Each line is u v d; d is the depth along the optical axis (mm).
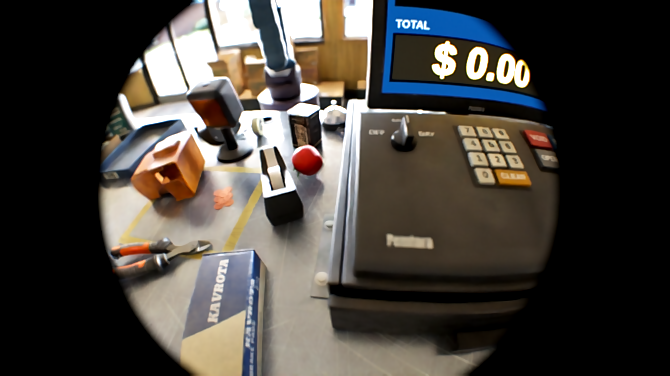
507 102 272
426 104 295
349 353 209
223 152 500
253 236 330
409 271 150
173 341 212
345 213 215
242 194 403
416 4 223
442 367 189
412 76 275
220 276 226
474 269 144
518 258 141
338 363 202
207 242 316
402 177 191
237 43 3205
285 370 198
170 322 230
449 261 147
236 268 233
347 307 158
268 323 235
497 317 152
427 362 195
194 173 410
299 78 881
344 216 211
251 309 209
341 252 182
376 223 168
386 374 191
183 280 275
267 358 207
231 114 425
